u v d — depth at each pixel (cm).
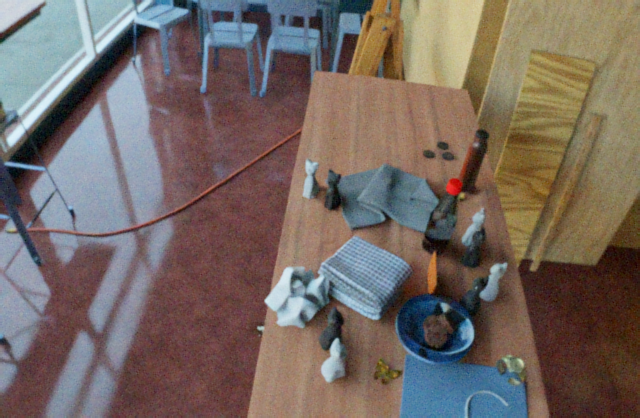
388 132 157.0
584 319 235.0
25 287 221.6
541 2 172.8
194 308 224.7
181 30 453.6
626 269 263.5
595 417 193.9
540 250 248.7
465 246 122.2
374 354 97.6
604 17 173.0
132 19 424.4
